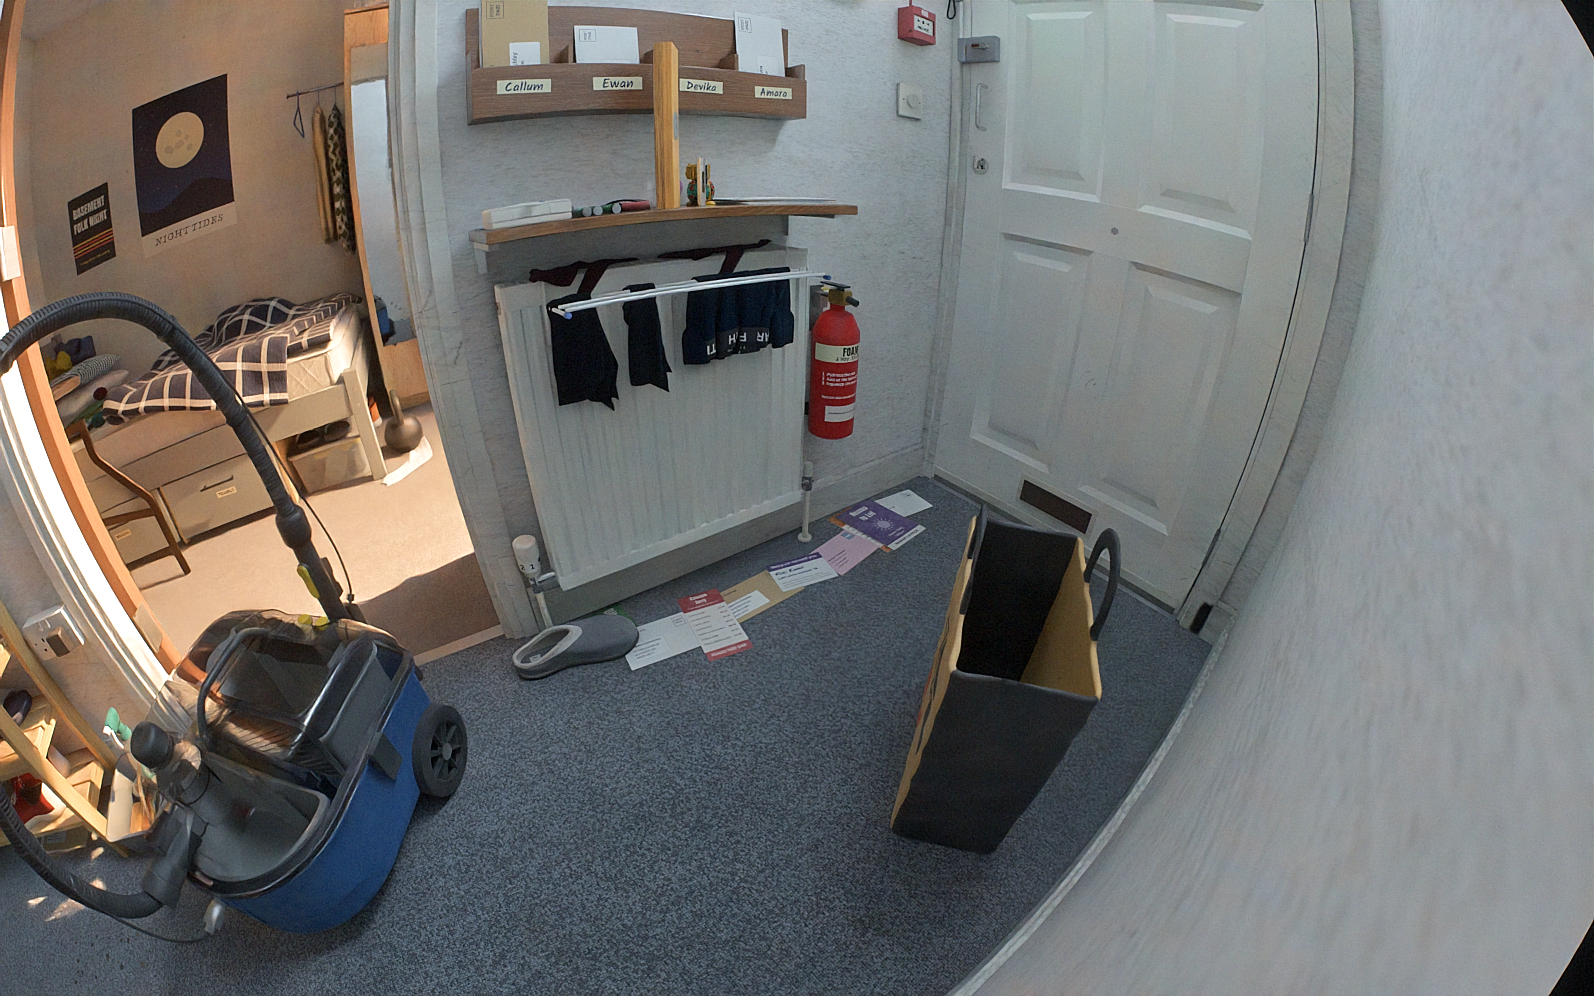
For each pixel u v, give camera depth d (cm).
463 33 59.4
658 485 110.6
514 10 60.9
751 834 78.4
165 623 100.7
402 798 65.5
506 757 88.1
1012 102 109.1
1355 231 56.9
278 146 173.1
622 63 71.4
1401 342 24.1
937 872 70.9
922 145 122.3
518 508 103.6
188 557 128.4
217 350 138.4
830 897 68.6
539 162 77.9
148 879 25.7
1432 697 7.0
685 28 78.2
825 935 63.1
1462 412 10.4
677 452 109.3
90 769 45.3
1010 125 112.5
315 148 157.7
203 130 140.3
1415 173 21.1
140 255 143.9
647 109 78.3
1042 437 138.6
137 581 113.3
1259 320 81.4
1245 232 77.8
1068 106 98.0
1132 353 110.2
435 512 158.0
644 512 111.3
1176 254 92.2
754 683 106.6
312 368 147.8
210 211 163.3
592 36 70.2
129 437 107.3
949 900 66.5
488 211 65.2
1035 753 57.9
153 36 90.4
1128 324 108.7
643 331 87.7
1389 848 5.3
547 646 110.7
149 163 126.3
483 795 80.5
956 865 71.6
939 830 72.7
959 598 70.7
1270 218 71.5
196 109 131.7
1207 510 103.1
